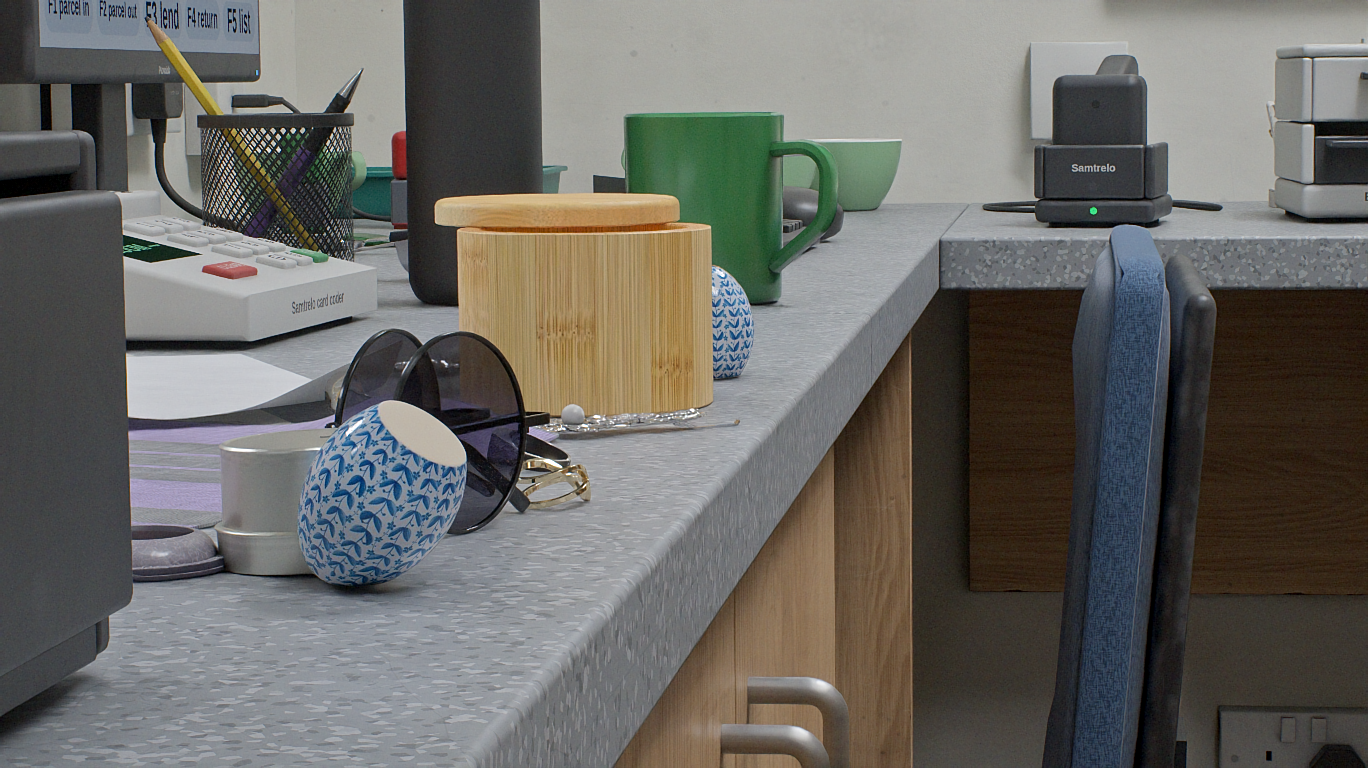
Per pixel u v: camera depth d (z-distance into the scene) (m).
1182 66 2.747
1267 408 2.736
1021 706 2.822
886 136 2.787
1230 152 2.749
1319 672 2.784
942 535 2.816
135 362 1.256
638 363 1.043
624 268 1.038
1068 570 1.973
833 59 2.786
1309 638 2.782
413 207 1.575
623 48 2.809
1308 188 2.328
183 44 1.970
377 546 0.679
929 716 2.834
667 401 1.051
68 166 0.571
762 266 1.548
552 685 0.595
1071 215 2.296
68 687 0.584
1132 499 1.649
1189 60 2.745
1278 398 2.734
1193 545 1.668
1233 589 2.756
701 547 0.827
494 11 1.550
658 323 1.046
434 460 0.677
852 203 2.624
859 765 2.216
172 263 1.358
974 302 2.760
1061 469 2.765
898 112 2.783
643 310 1.042
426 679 0.588
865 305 1.541
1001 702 2.824
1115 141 2.292
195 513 0.809
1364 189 2.324
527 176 1.570
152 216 1.503
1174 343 1.740
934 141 2.781
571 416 0.981
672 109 2.809
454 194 1.557
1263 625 2.786
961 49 2.770
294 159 1.623
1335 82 2.318
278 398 1.025
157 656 0.614
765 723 1.191
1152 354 1.641
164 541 0.714
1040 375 2.759
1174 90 2.750
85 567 0.554
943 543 2.816
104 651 0.620
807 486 1.372
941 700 2.831
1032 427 2.765
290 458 0.709
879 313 1.550
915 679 2.832
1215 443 2.745
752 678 1.129
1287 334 2.728
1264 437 2.739
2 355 0.511
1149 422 1.647
